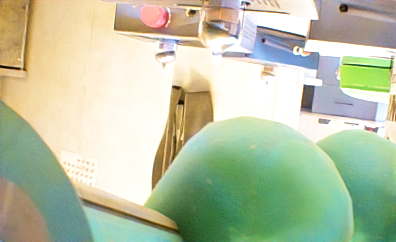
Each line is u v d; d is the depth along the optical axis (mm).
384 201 70
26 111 2943
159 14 441
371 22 339
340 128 6875
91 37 2616
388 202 70
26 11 2835
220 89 2125
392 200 70
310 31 346
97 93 2581
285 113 1927
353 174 75
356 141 79
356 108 3702
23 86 2966
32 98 2911
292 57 639
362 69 481
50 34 2822
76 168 2663
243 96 2056
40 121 2862
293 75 1922
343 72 498
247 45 482
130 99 2439
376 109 3617
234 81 2083
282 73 1934
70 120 2705
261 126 52
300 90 1961
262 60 612
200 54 2191
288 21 547
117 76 2496
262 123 53
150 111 2360
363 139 80
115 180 2491
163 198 51
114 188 2494
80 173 2643
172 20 454
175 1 253
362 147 78
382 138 81
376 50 356
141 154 2389
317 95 3886
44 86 2846
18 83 2994
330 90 3824
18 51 2877
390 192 70
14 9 2819
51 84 2808
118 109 2488
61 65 2759
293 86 1932
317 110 3884
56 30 2790
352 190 74
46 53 2840
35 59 2901
